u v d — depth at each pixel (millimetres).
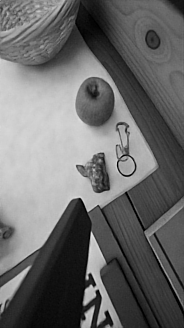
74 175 145
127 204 135
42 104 173
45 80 184
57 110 169
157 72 135
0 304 111
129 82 176
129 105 166
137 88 173
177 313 106
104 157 149
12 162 153
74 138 157
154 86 148
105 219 128
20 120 168
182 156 145
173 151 147
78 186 142
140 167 143
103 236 124
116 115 162
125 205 134
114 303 102
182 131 135
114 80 178
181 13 89
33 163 152
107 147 152
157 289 112
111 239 123
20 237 130
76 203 53
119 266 113
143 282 114
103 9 176
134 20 133
